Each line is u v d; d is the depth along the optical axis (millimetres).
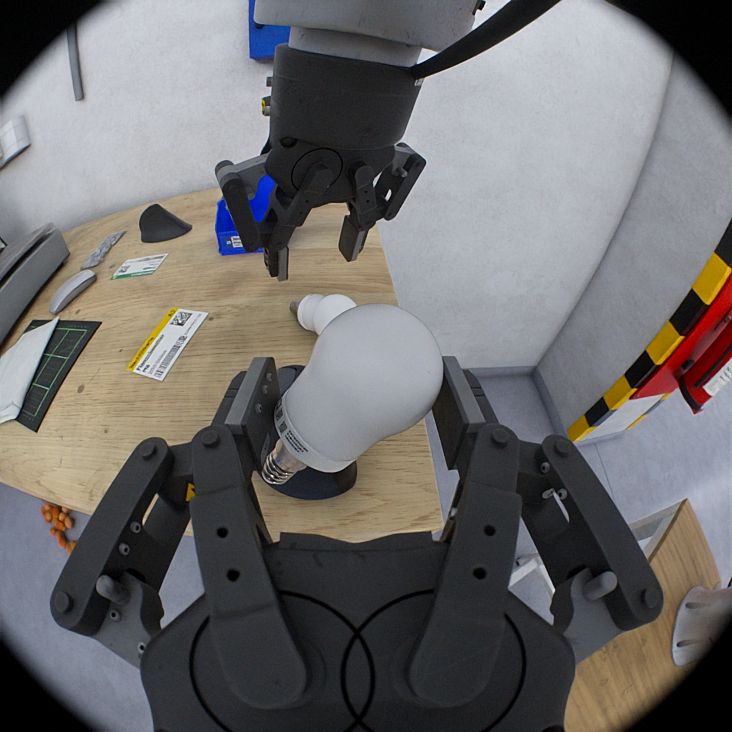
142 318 314
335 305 255
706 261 404
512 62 392
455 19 53
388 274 374
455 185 694
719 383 485
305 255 397
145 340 291
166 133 487
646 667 136
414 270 923
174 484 68
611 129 470
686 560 231
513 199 717
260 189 463
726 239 310
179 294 342
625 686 129
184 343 288
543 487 70
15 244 319
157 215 412
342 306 256
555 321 1137
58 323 306
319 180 144
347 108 95
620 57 268
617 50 254
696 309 471
